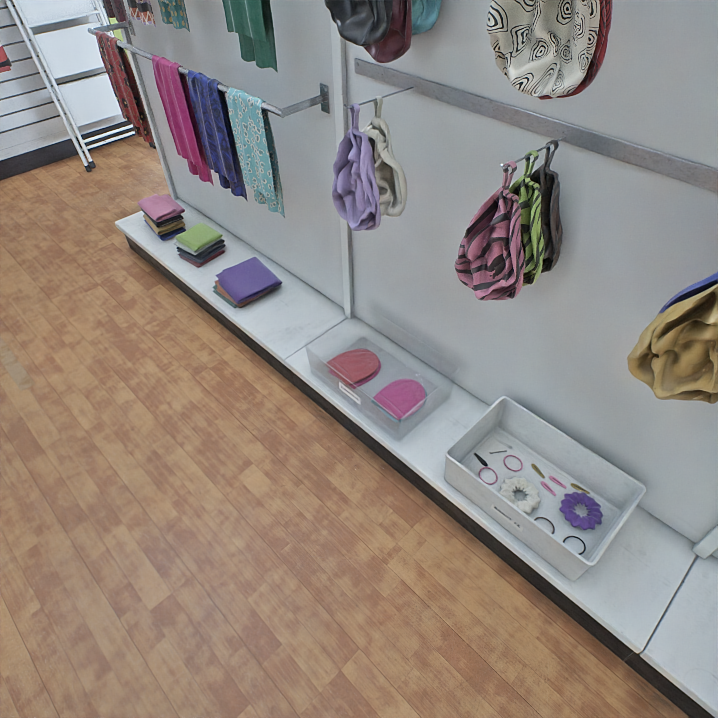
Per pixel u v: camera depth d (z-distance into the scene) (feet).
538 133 3.225
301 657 4.029
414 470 4.698
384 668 3.969
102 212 8.723
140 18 5.372
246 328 5.944
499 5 2.374
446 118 3.680
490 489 3.999
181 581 4.448
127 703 3.835
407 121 3.950
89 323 6.777
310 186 5.312
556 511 4.309
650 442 3.875
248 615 4.249
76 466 5.264
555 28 2.358
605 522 4.235
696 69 2.498
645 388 3.658
